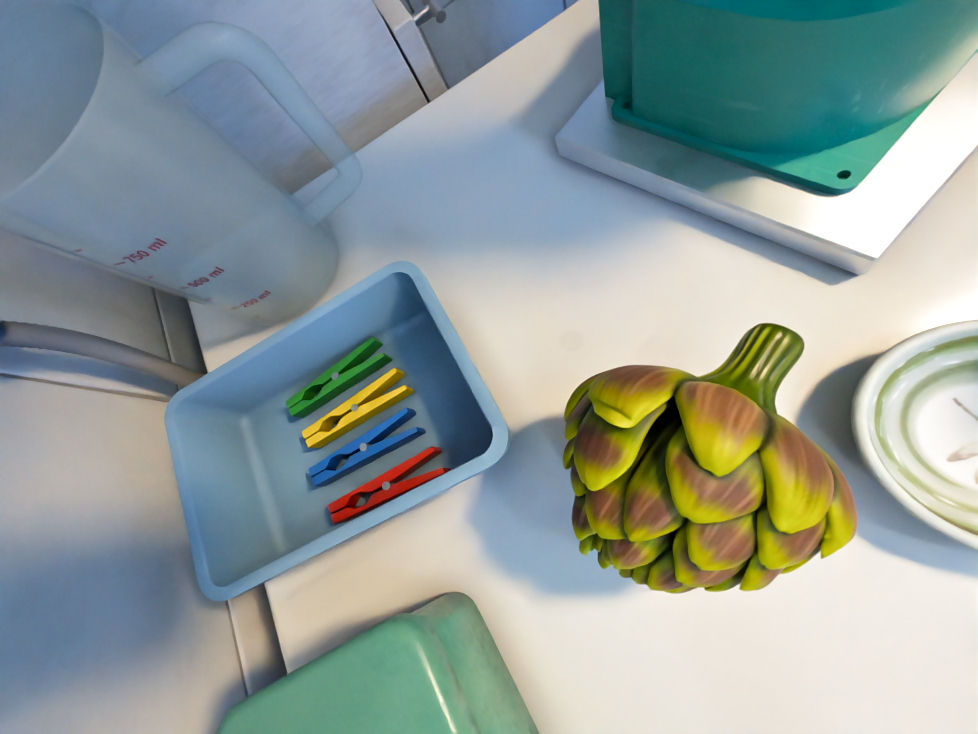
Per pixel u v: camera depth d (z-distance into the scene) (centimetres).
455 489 25.6
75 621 24.5
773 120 21.0
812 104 19.8
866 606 19.0
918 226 22.1
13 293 31.7
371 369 28.3
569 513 23.4
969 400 19.1
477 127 32.0
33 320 31.8
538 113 30.7
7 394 27.8
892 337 21.2
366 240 32.4
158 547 30.3
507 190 29.9
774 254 23.7
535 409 25.4
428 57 37.6
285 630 26.5
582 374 25.1
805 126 20.9
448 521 25.2
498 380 26.5
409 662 16.7
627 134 26.2
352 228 33.2
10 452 26.2
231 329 34.2
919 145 21.4
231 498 26.9
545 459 24.5
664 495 14.2
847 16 16.3
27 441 27.3
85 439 30.1
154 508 31.5
